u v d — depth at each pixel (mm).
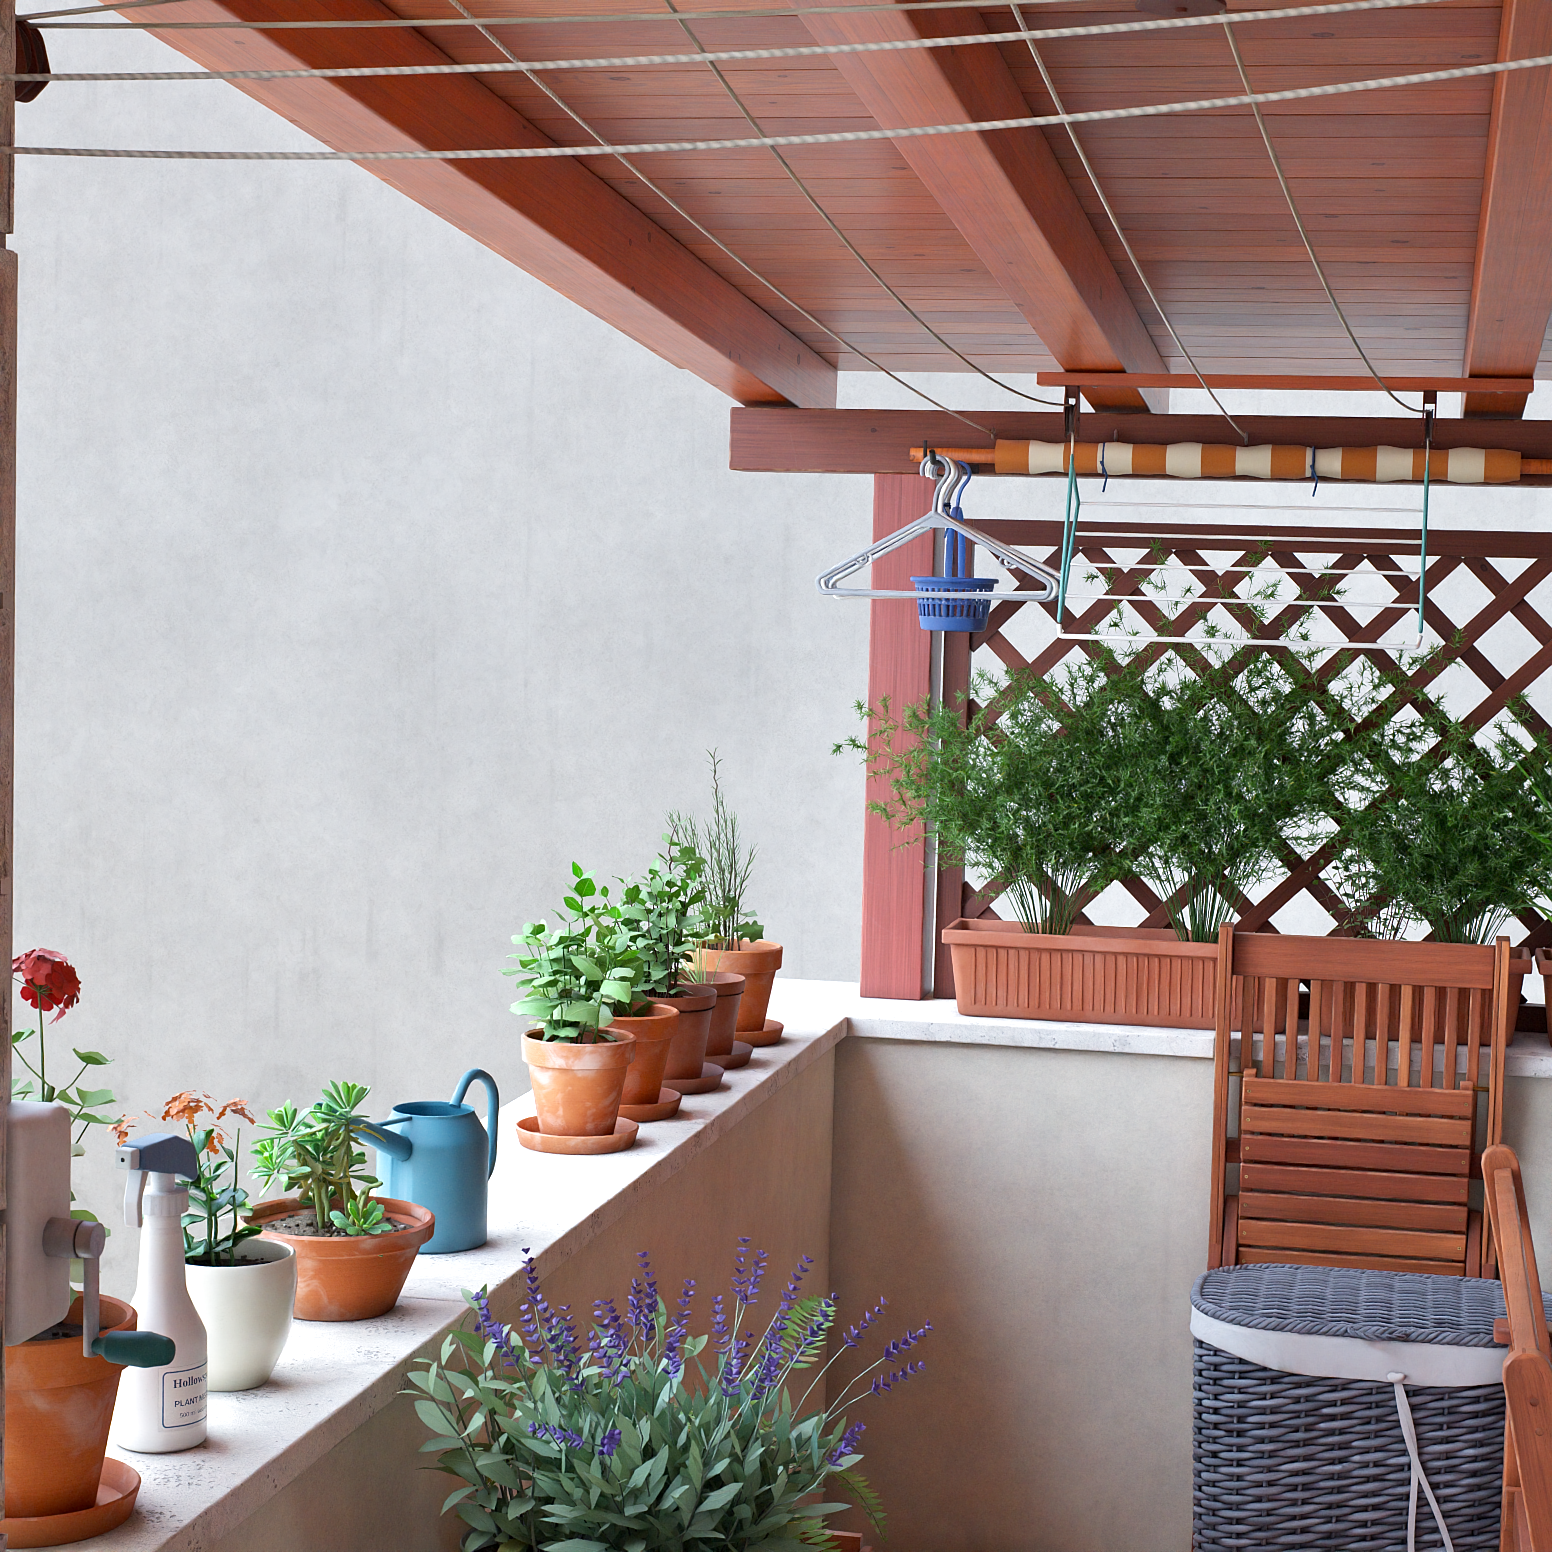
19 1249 2037
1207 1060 4880
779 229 4242
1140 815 4907
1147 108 1665
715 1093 4236
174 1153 2507
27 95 2031
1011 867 4967
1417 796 4821
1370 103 3353
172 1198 2498
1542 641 4964
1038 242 3636
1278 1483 4350
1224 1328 4369
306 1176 2967
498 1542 2815
